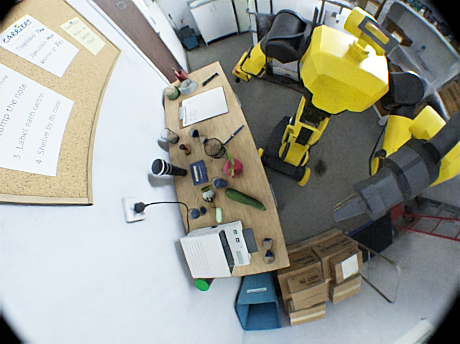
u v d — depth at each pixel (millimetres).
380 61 130
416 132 73
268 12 627
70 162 203
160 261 406
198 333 327
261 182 569
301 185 1167
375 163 246
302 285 616
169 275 409
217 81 726
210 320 446
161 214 528
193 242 444
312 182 1235
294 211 1244
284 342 425
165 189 618
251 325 676
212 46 1995
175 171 565
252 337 564
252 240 487
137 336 146
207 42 1979
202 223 611
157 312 261
